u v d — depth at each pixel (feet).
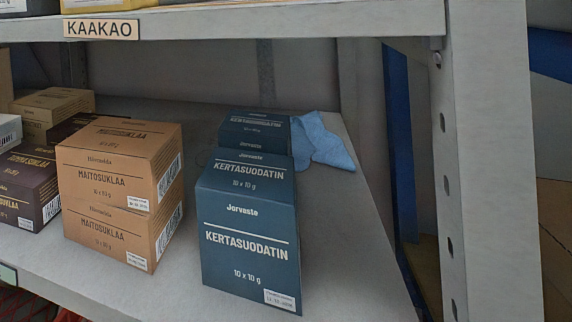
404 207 1.734
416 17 0.520
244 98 2.364
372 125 2.011
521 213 0.471
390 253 0.941
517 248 0.475
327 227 1.063
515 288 0.478
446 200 0.555
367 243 0.984
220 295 0.848
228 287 0.850
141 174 0.948
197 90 2.527
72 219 1.080
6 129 1.617
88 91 2.179
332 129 1.807
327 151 1.514
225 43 2.407
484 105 0.483
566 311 0.944
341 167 1.391
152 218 0.946
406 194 1.728
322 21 0.582
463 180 0.499
